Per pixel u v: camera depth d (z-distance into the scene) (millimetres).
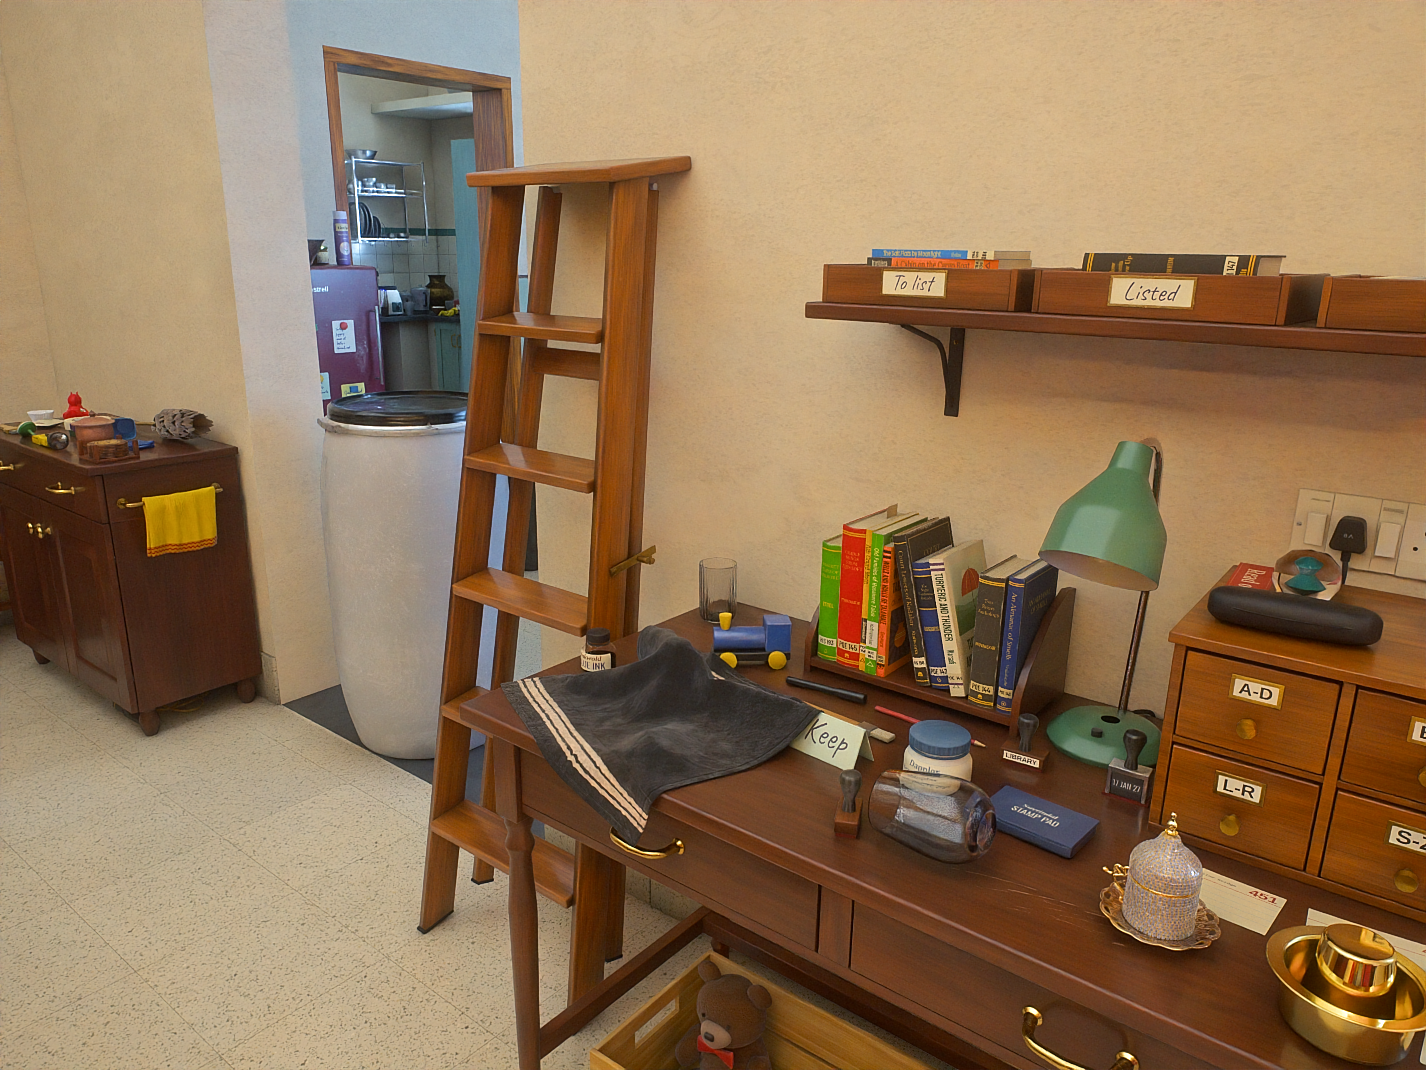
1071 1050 968
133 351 3264
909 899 1011
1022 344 1441
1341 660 995
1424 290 965
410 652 2668
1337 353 1205
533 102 1937
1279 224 1215
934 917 988
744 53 1626
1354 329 1007
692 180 1742
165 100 2805
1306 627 1029
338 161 4415
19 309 3597
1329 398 1220
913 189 1495
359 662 2708
